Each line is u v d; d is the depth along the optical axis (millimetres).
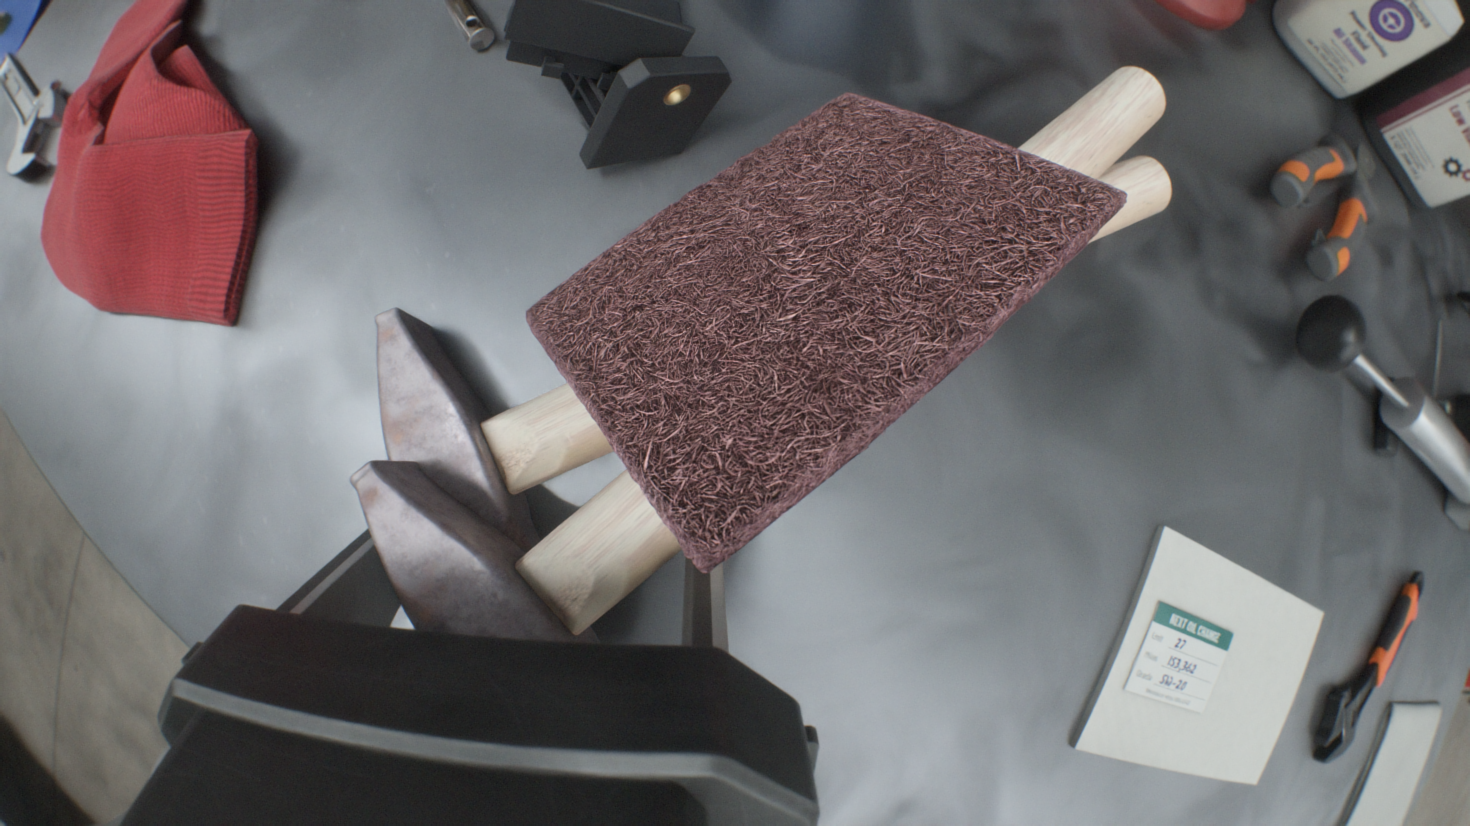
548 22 143
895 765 191
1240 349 229
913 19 225
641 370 154
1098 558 208
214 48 187
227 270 172
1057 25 236
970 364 210
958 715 195
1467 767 1376
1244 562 218
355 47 195
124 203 145
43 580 835
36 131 159
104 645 857
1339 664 222
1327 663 221
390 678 75
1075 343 216
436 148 195
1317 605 223
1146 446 216
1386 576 234
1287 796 211
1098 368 217
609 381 155
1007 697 198
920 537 201
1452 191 231
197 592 166
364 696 70
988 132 222
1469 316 281
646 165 204
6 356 156
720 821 72
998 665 199
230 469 173
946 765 193
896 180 169
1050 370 214
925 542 201
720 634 109
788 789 73
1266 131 251
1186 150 238
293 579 173
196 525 169
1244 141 246
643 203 202
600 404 151
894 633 196
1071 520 208
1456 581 249
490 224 195
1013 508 206
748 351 146
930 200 159
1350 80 244
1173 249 229
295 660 73
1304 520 226
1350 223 224
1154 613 204
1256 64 258
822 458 124
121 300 163
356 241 188
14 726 727
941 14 227
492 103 200
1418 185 255
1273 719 209
